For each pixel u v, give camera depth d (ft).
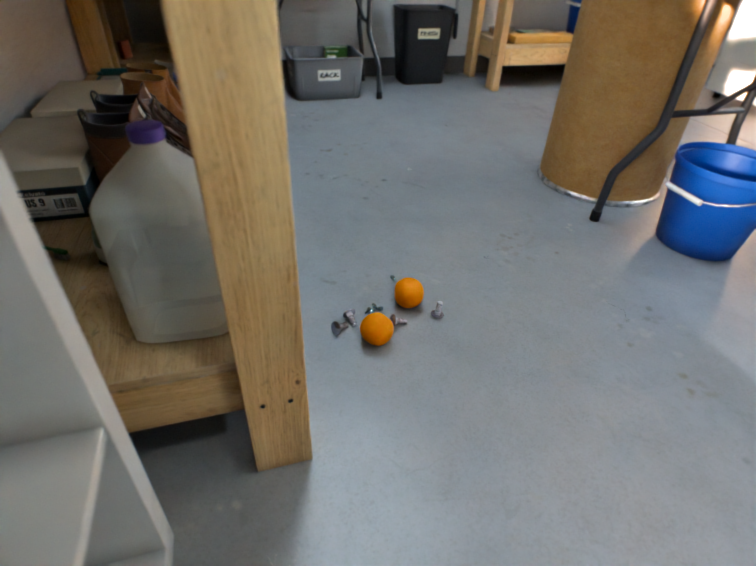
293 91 7.939
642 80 4.402
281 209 1.653
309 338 3.315
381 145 6.281
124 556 2.011
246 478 2.468
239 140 1.475
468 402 2.924
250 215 1.632
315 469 2.524
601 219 4.887
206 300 2.145
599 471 2.584
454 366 3.160
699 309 3.759
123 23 7.217
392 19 8.675
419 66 8.578
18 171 2.849
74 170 2.935
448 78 9.247
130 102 3.482
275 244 1.727
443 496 2.434
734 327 3.600
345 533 2.266
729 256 4.319
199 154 1.464
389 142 6.380
